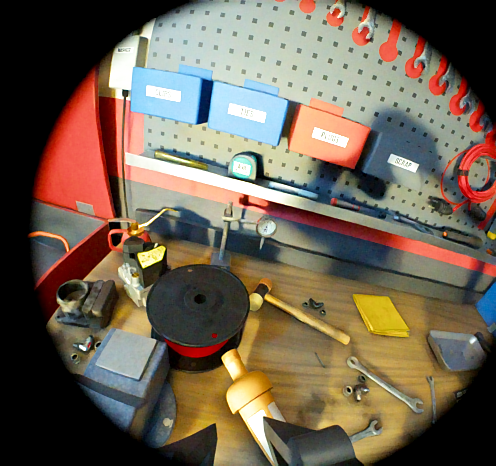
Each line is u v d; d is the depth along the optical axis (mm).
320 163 578
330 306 657
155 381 291
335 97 492
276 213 701
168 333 352
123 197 691
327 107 502
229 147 566
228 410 365
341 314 641
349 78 468
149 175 648
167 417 313
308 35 425
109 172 645
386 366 523
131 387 257
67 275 520
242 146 563
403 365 535
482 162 542
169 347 426
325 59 450
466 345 625
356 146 410
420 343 614
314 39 429
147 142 562
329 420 388
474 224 649
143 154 533
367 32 411
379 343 581
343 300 694
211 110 387
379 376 494
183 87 365
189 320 384
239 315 422
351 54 441
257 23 416
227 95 372
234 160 510
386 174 435
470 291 823
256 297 561
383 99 486
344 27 411
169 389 354
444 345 608
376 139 408
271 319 563
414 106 488
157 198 689
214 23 415
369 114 507
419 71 444
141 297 464
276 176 602
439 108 483
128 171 642
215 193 673
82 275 586
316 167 584
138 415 212
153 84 362
